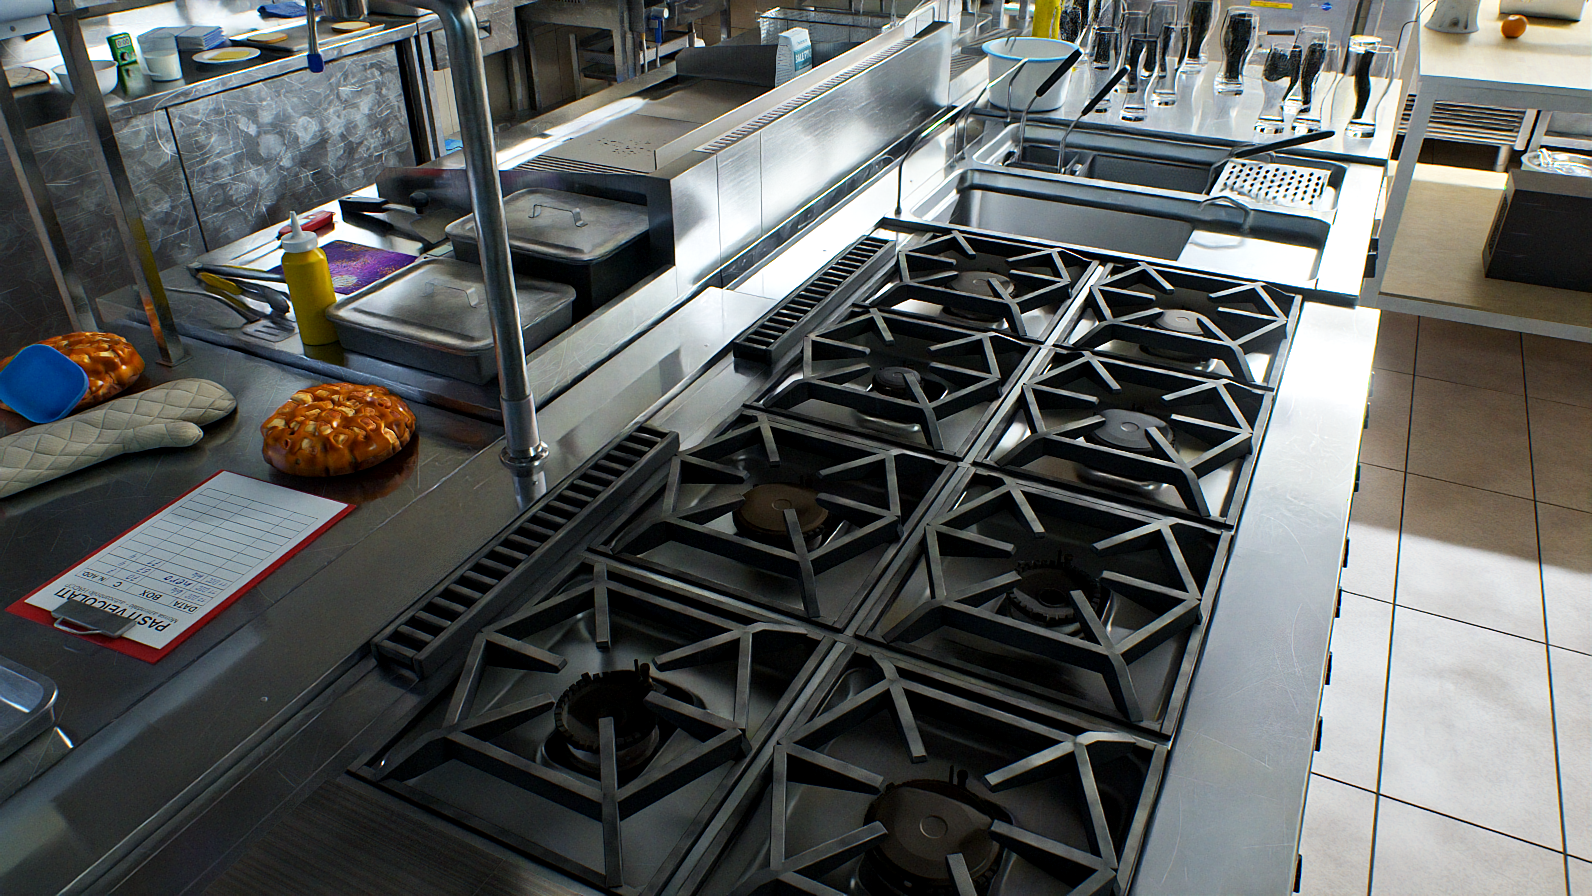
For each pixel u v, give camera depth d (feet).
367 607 4.252
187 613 4.231
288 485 4.983
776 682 4.247
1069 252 7.053
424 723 3.865
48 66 11.213
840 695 4.026
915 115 9.173
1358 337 6.219
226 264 6.929
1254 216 7.790
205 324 6.216
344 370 5.784
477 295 5.970
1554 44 11.637
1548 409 11.229
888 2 10.421
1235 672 4.000
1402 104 14.889
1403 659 8.205
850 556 4.522
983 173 8.527
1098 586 4.432
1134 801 3.693
